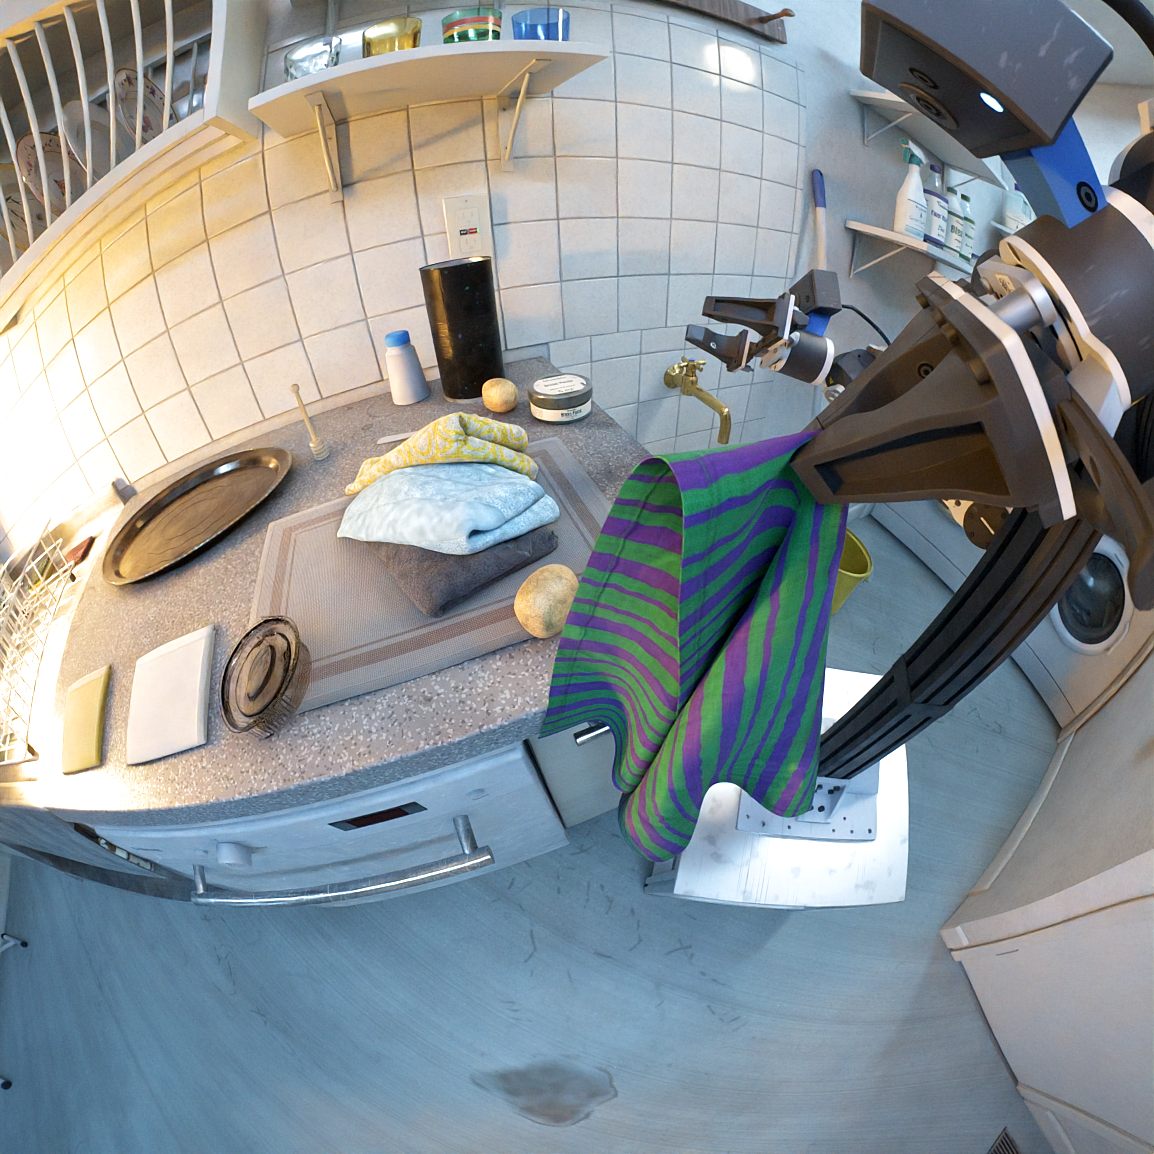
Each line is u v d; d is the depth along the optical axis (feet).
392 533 1.029
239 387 1.717
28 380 0.667
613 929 2.464
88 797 0.482
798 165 1.940
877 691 1.365
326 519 1.328
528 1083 1.352
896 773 1.835
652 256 2.185
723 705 0.587
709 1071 1.356
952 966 1.368
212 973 1.378
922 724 1.181
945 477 0.271
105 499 1.505
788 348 1.220
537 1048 1.665
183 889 1.682
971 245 2.117
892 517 5.316
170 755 0.690
